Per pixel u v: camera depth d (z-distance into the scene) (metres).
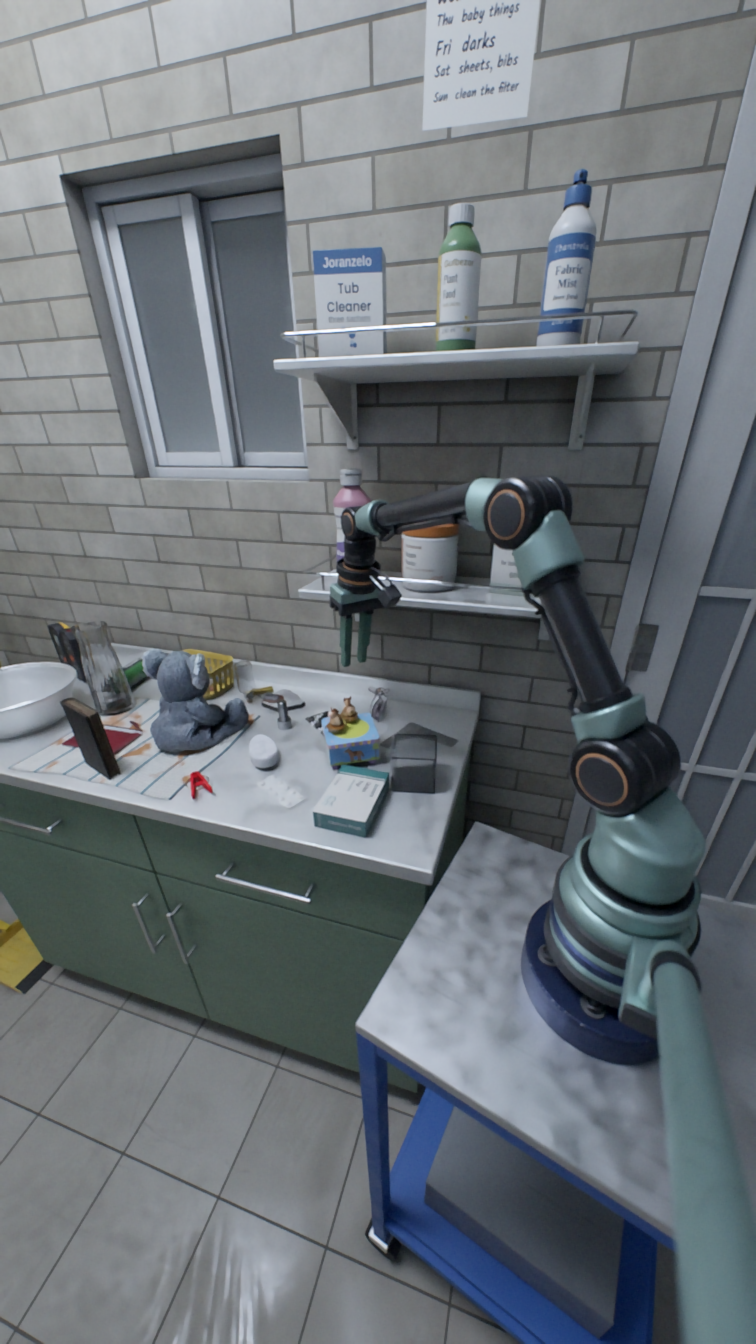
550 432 0.802
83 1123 1.099
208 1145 1.065
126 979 1.241
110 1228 0.952
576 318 0.586
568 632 0.424
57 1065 1.202
